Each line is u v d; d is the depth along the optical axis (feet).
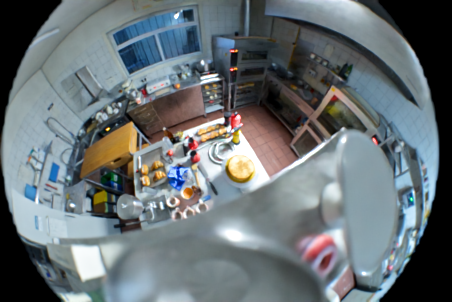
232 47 3.953
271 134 7.300
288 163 6.201
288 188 0.604
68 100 2.985
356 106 2.048
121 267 0.184
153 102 5.325
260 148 6.792
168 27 3.716
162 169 3.172
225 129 3.827
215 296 0.306
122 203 1.548
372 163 0.281
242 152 2.924
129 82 4.391
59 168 2.291
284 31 4.435
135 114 5.301
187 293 0.310
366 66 1.575
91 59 2.571
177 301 0.253
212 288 0.336
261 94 7.716
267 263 0.348
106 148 3.364
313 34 3.039
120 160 3.372
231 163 2.624
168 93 5.290
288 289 0.221
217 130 3.818
